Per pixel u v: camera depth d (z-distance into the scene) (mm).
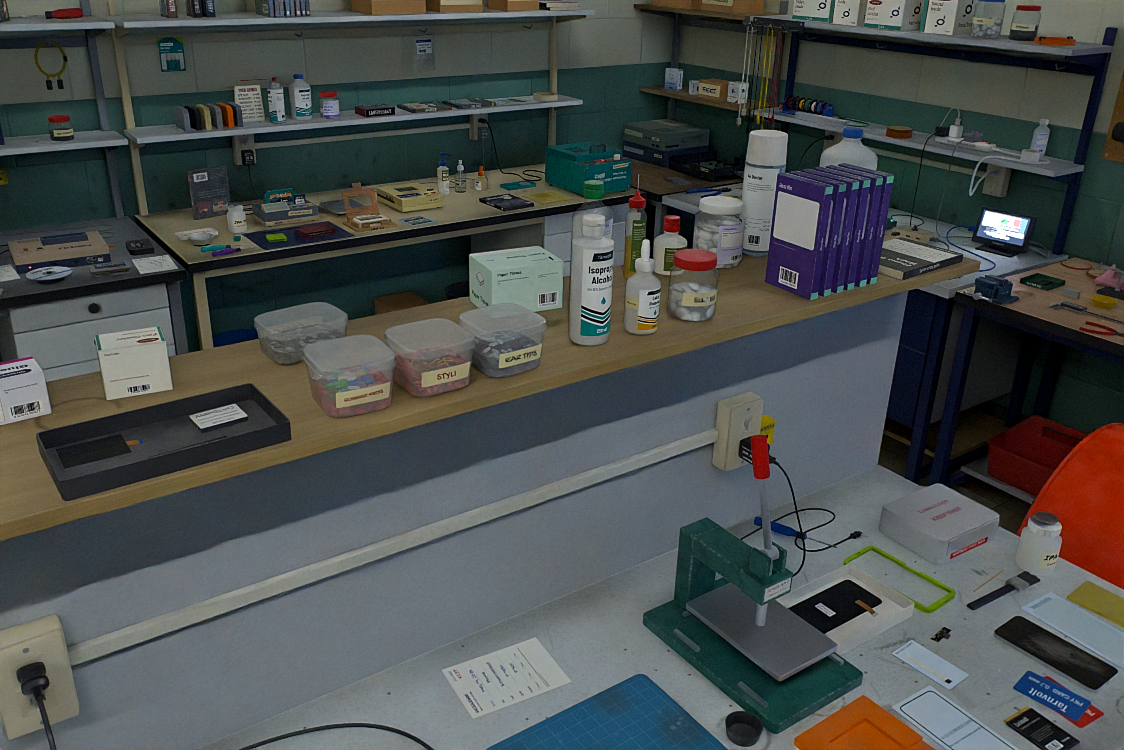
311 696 1304
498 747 1228
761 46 4140
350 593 1282
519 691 1325
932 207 3634
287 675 1269
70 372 2854
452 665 1371
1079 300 2839
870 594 1532
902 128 3530
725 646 1391
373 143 3873
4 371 1041
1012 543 1682
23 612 1039
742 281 1527
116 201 3367
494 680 1344
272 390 1130
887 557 1627
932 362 3049
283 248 3127
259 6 3319
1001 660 1407
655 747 1234
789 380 1668
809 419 1741
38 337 2771
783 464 1742
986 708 1319
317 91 3673
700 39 4422
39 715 1050
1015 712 1313
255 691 1248
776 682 1327
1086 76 3088
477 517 1347
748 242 1640
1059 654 1410
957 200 3544
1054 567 1604
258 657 1233
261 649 1231
